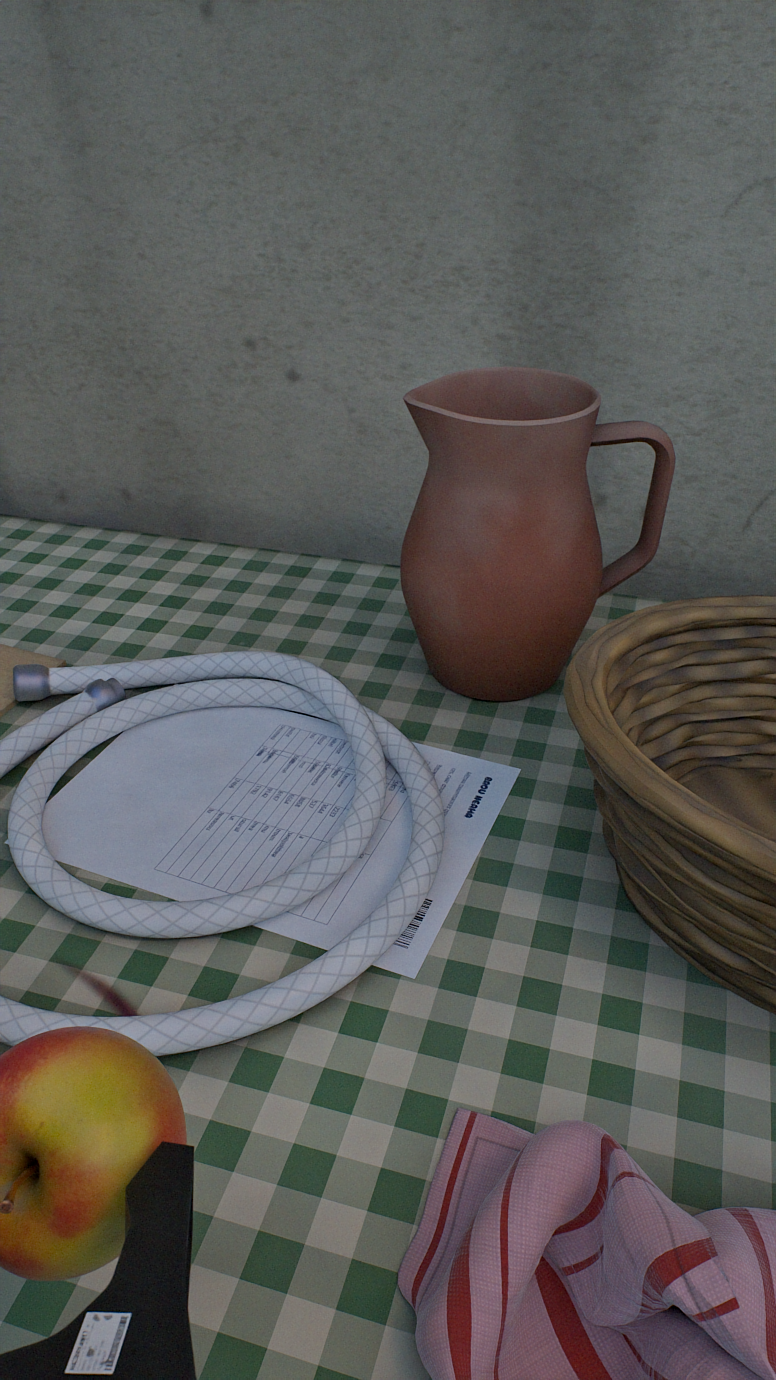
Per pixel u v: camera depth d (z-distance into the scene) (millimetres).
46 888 499
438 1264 360
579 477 586
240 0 667
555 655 630
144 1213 230
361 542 862
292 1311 351
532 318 723
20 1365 187
